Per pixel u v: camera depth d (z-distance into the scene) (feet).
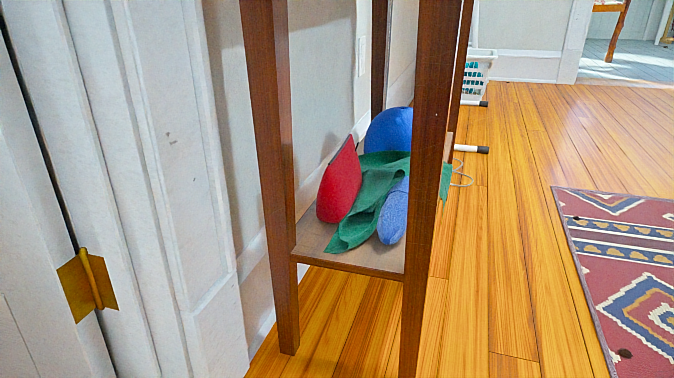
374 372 2.392
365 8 4.189
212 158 1.798
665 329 2.649
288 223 2.113
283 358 2.485
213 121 1.751
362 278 3.151
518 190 4.460
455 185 4.531
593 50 13.359
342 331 2.674
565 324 2.718
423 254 1.921
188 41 1.597
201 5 1.581
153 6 1.404
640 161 5.155
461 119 6.765
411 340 2.168
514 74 9.269
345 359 2.476
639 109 7.229
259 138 1.915
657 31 15.488
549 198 4.292
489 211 4.057
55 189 1.966
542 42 8.892
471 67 7.544
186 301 1.792
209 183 1.858
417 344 2.168
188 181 1.705
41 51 1.439
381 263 2.111
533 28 8.834
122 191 1.606
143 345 1.927
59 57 1.377
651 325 2.681
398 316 2.791
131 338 1.933
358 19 3.998
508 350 2.529
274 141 1.898
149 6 1.387
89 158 1.529
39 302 1.846
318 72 3.146
